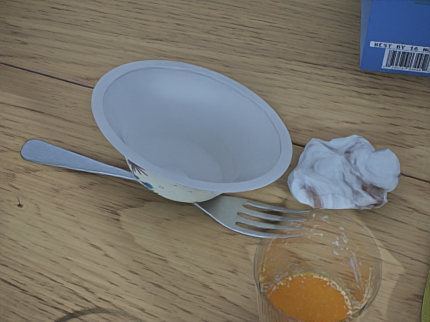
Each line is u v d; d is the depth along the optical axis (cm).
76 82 57.4
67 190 52.3
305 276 46.4
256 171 48.6
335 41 58.9
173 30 59.8
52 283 48.7
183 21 60.3
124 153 44.3
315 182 48.7
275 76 57.2
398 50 55.0
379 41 54.5
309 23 60.0
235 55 58.4
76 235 50.5
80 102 56.3
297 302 45.5
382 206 51.2
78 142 54.4
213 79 53.8
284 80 57.0
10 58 58.7
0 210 51.6
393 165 48.4
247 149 51.5
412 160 53.1
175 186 46.6
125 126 50.0
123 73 50.6
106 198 52.0
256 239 50.1
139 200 51.8
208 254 49.6
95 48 59.0
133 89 51.2
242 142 52.1
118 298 48.1
